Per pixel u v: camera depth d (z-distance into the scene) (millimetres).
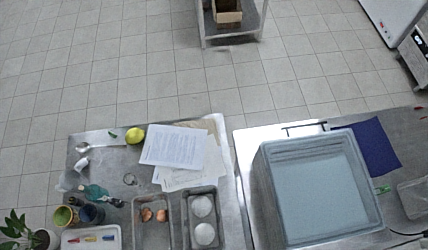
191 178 1091
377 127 1177
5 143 2174
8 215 1872
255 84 2394
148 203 1046
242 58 2543
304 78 2412
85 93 2400
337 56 2532
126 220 1018
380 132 1164
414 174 1066
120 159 1140
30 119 2285
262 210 1024
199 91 2374
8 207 1902
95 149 1165
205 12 2583
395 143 1139
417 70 2203
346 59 2513
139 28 2784
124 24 2824
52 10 3022
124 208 1040
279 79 2413
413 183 1041
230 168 1108
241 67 2491
